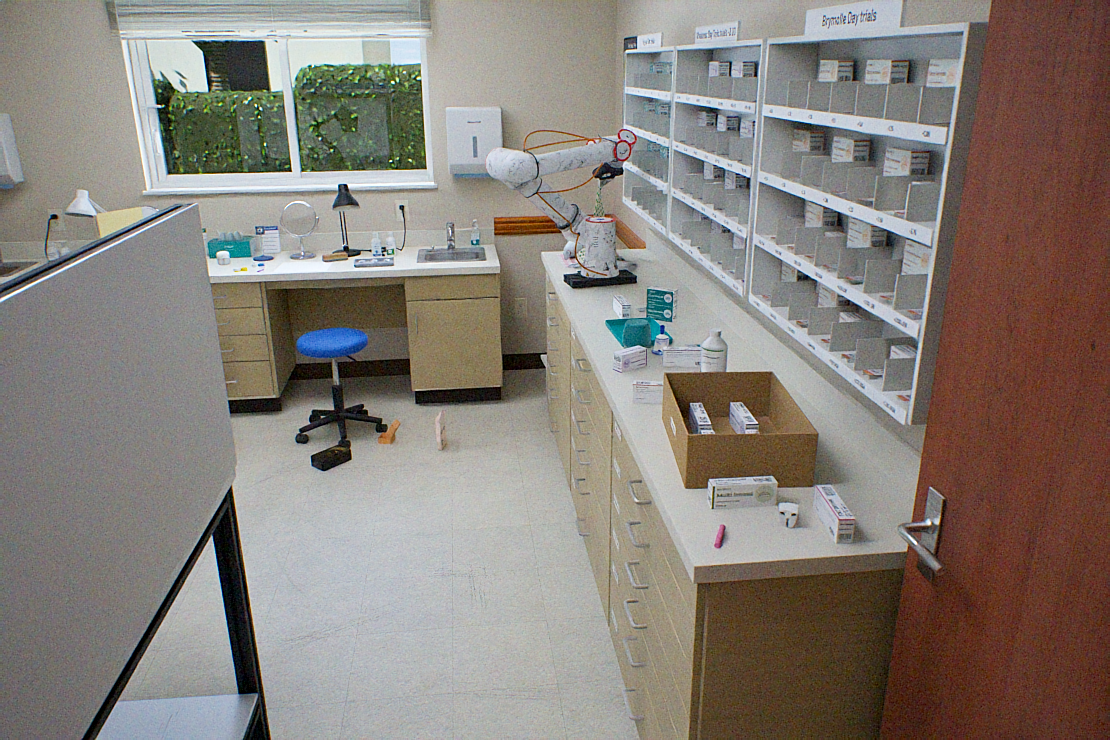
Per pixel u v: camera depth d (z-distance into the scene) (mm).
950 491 1284
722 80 2391
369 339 4878
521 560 3103
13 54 4189
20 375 1076
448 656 2604
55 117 4305
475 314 4331
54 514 1146
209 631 2731
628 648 2048
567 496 3558
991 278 1161
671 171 2967
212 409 1810
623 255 3793
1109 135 941
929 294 1356
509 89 4503
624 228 4386
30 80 4236
